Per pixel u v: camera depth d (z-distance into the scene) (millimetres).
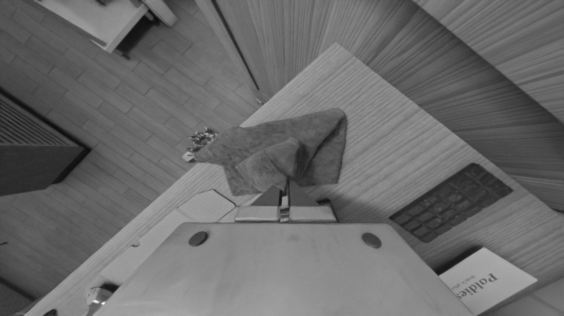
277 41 304
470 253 186
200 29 982
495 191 167
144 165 1153
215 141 156
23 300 1381
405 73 190
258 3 245
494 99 154
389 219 185
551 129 146
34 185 1066
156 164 1147
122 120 1106
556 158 166
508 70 123
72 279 228
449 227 175
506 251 183
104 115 1108
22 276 1399
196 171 189
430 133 167
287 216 177
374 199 182
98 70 1058
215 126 1075
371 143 172
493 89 147
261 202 78
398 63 185
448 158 170
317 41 236
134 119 1100
